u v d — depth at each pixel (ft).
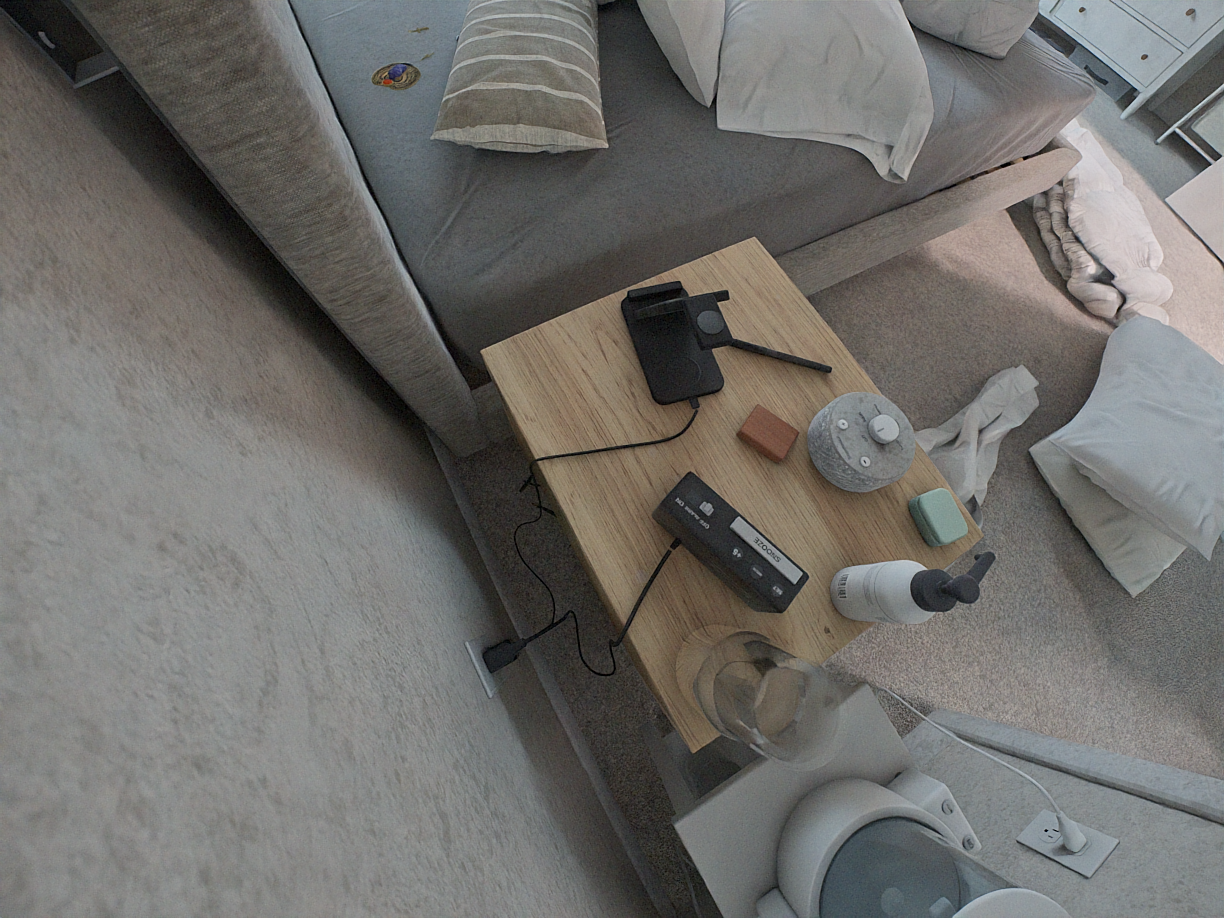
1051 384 3.941
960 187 3.556
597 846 1.866
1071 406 3.874
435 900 0.689
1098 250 4.031
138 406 0.600
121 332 0.621
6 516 0.353
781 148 2.562
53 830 0.278
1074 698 3.002
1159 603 3.278
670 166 2.449
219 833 0.415
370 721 0.809
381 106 2.523
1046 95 3.156
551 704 2.599
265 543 0.769
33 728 0.300
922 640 3.109
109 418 0.535
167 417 0.655
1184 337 3.285
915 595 1.123
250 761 0.507
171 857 0.354
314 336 1.628
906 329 4.025
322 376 1.514
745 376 1.759
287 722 0.605
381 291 1.432
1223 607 3.291
